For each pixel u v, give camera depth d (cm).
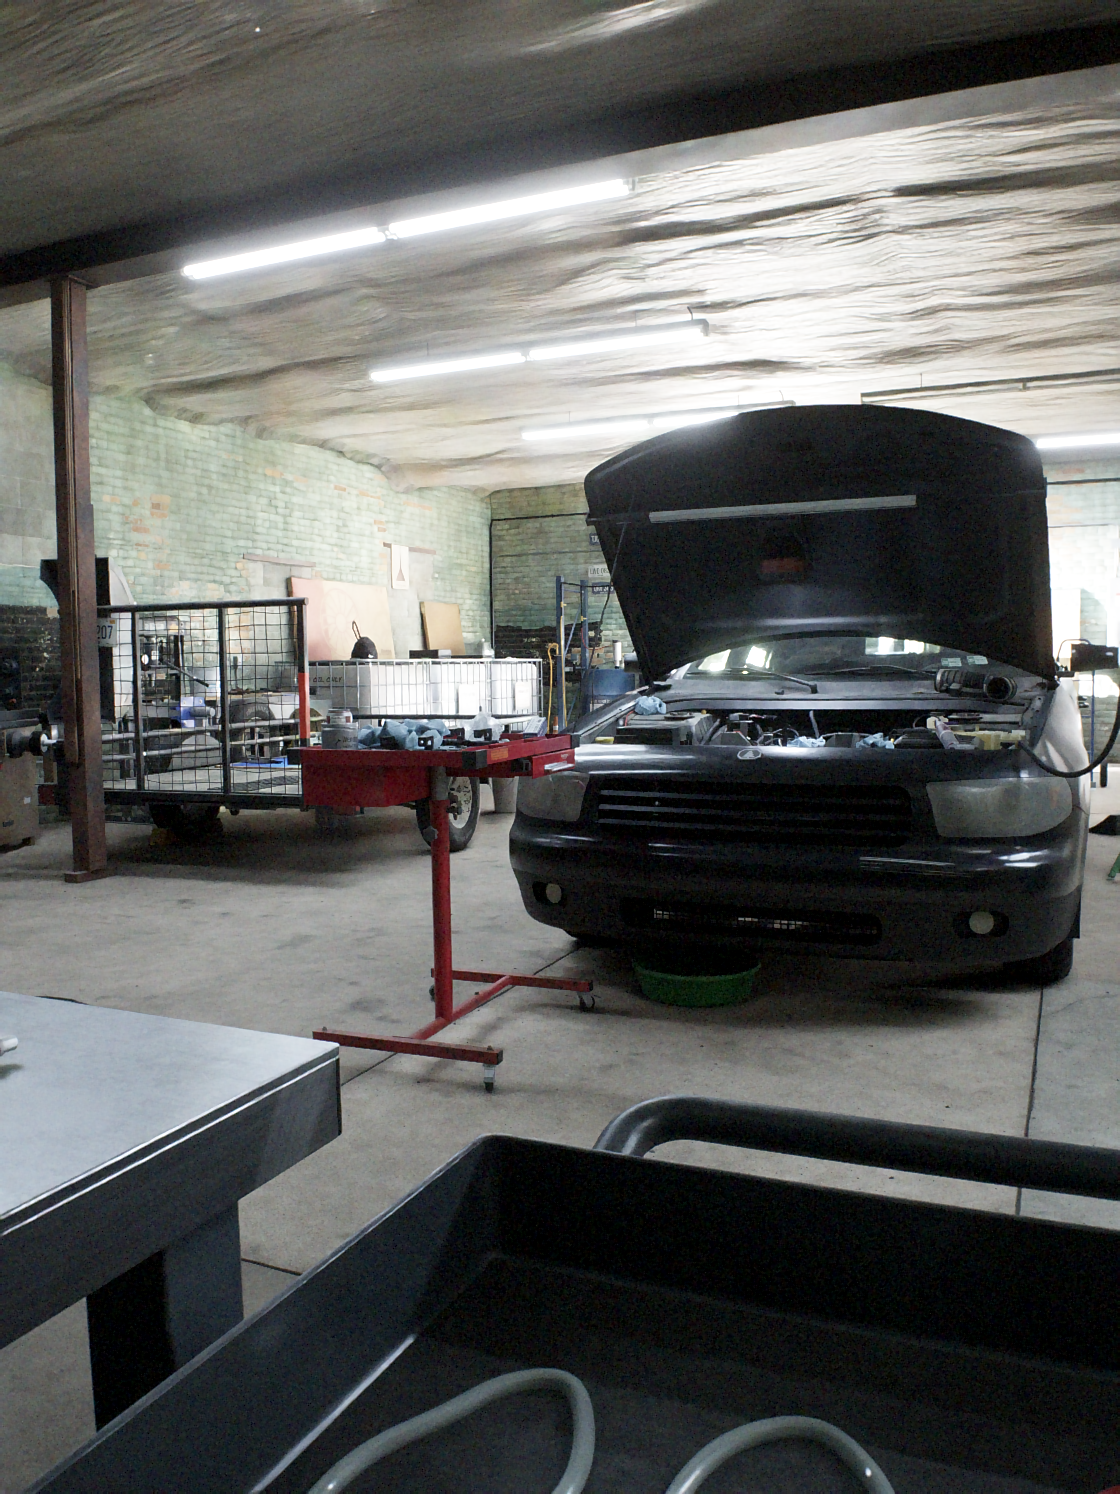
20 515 803.7
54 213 535.9
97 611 608.1
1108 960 410.3
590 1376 44.1
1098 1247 42.9
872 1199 46.4
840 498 411.5
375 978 404.6
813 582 444.9
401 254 609.3
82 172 492.3
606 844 362.1
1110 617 1166.1
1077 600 1184.5
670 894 351.2
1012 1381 42.9
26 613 810.3
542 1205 52.6
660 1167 50.1
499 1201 53.4
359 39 397.2
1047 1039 326.1
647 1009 363.7
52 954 442.3
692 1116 56.6
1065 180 517.5
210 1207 46.2
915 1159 52.3
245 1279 203.1
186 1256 49.3
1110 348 791.9
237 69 411.9
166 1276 48.2
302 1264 208.4
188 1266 49.4
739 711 482.9
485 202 496.5
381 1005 371.9
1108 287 658.5
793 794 344.5
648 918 366.0
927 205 549.6
